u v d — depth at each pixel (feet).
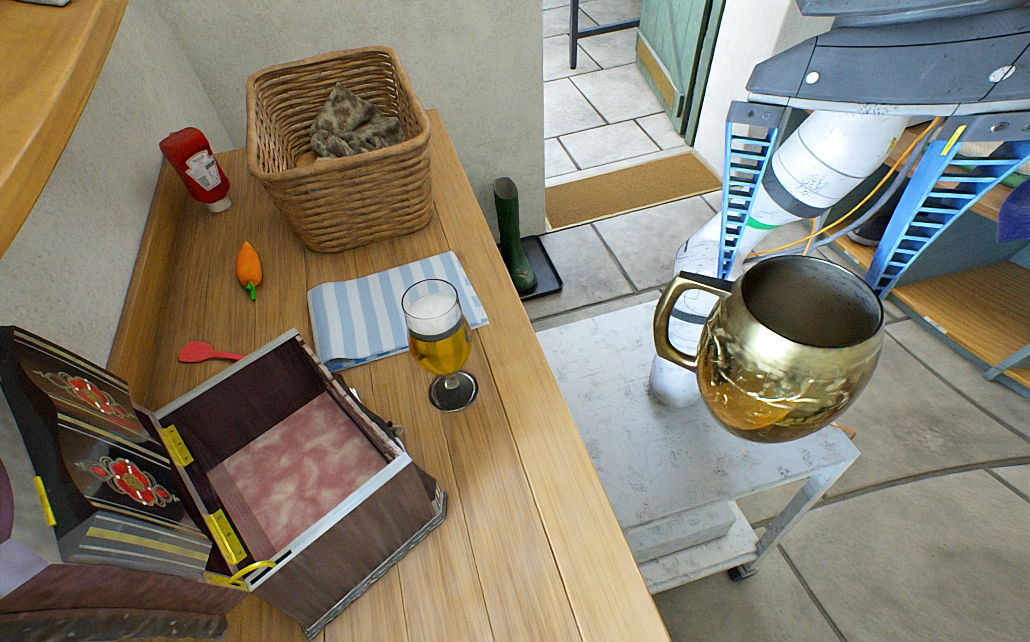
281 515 2.120
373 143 4.043
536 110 6.435
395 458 1.944
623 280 7.103
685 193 8.201
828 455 2.878
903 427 5.429
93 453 1.322
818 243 2.368
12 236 1.227
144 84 3.977
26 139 1.387
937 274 6.387
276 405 2.340
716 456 2.923
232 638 1.965
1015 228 5.061
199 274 3.333
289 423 2.402
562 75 11.202
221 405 2.137
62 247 2.558
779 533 3.735
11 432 1.278
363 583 2.000
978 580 4.596
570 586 1.979
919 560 4.664
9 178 1.284
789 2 6.393
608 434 3.059
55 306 2.402
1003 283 6.289
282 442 2.340
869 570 4.616
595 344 3.498
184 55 5.035
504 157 6.774
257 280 3.166
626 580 1.977
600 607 1.925
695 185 8.312
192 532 1.380
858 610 4.440
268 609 2.014
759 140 1.092
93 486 1.223
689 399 3.080
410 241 3.387
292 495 2.172
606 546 2.061
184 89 4.754
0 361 1.446
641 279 7.089
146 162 3.618
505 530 2.133
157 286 3.155
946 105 0.998
